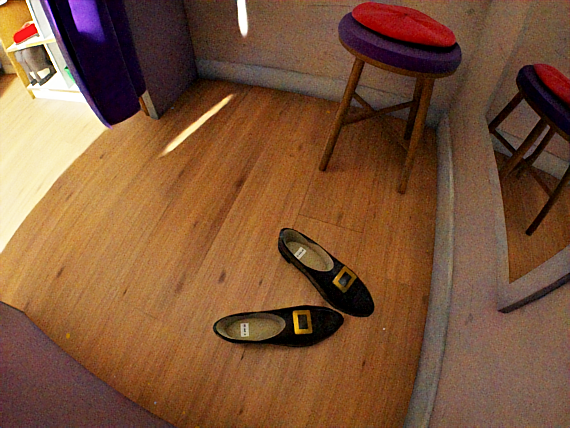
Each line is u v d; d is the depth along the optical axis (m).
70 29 0.481
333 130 0.753
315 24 0.866
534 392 0.209
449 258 0.612
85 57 0.554
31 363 0.358
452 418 0.356
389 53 0.495
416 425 0.438
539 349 0.238
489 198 0.508
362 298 0.619
